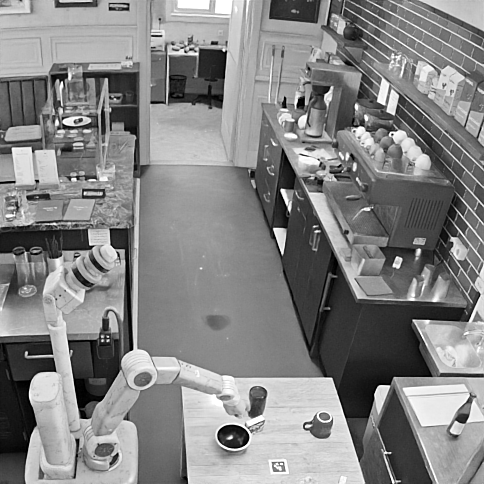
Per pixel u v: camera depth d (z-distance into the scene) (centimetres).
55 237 271.7
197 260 455.8
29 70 485.1
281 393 260.0
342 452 239.8
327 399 259.8
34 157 509.1
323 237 336.9
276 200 462.2
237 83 530.4
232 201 531.4
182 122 674.4
